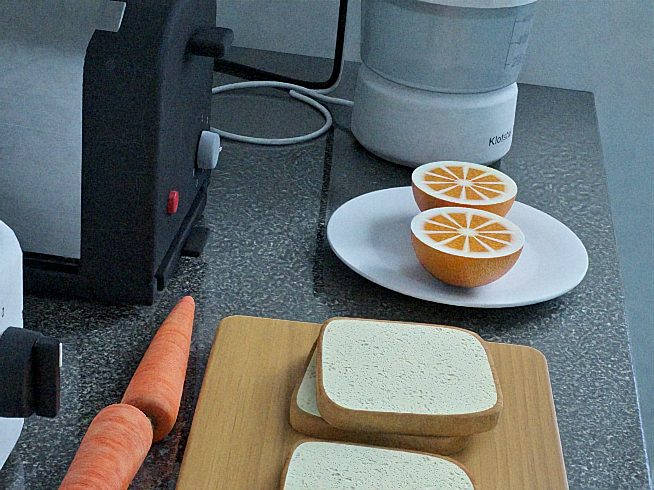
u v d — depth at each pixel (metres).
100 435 0.687
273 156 1.106
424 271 0.930
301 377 0.754
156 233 0.836
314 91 1.237
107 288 0.852
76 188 0.825
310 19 1.326
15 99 0.804
